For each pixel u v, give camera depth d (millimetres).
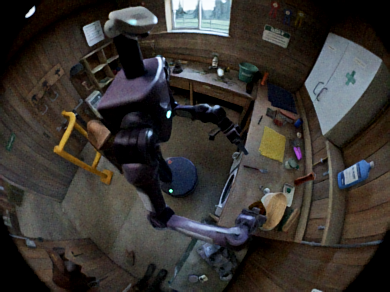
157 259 1016
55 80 811
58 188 1114
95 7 621
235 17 915
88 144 1903
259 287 367
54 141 1017
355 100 213
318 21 381
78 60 1063
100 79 1708
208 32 1228
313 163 715
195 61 1702
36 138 652
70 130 858
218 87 1337
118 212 1325
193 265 680
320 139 698
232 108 2023
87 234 1008
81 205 1260
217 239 271
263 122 1039
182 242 1182
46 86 669
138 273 833
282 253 501
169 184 1356
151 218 343
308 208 540
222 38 1242
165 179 1221
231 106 2049
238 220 322
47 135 861
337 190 294
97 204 1333
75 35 713
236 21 959
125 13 128
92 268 462
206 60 1622
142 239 1159
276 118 1075
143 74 307
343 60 242
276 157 840
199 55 1609
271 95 1256
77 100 1413
